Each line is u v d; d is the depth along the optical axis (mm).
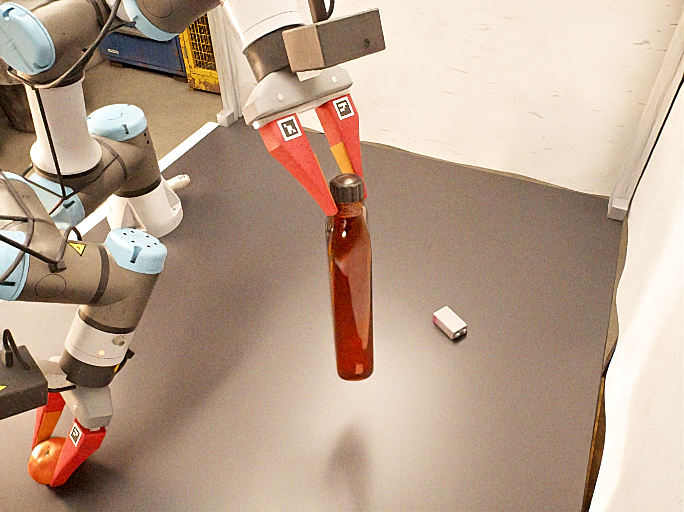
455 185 1066
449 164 1119
